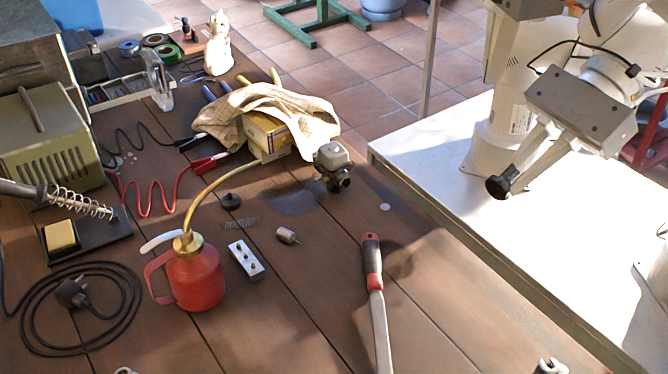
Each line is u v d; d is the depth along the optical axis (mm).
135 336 794
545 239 920
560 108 755
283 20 3469
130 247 918
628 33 727
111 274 877
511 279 909
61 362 765
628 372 779
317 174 1049
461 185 1019
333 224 953
